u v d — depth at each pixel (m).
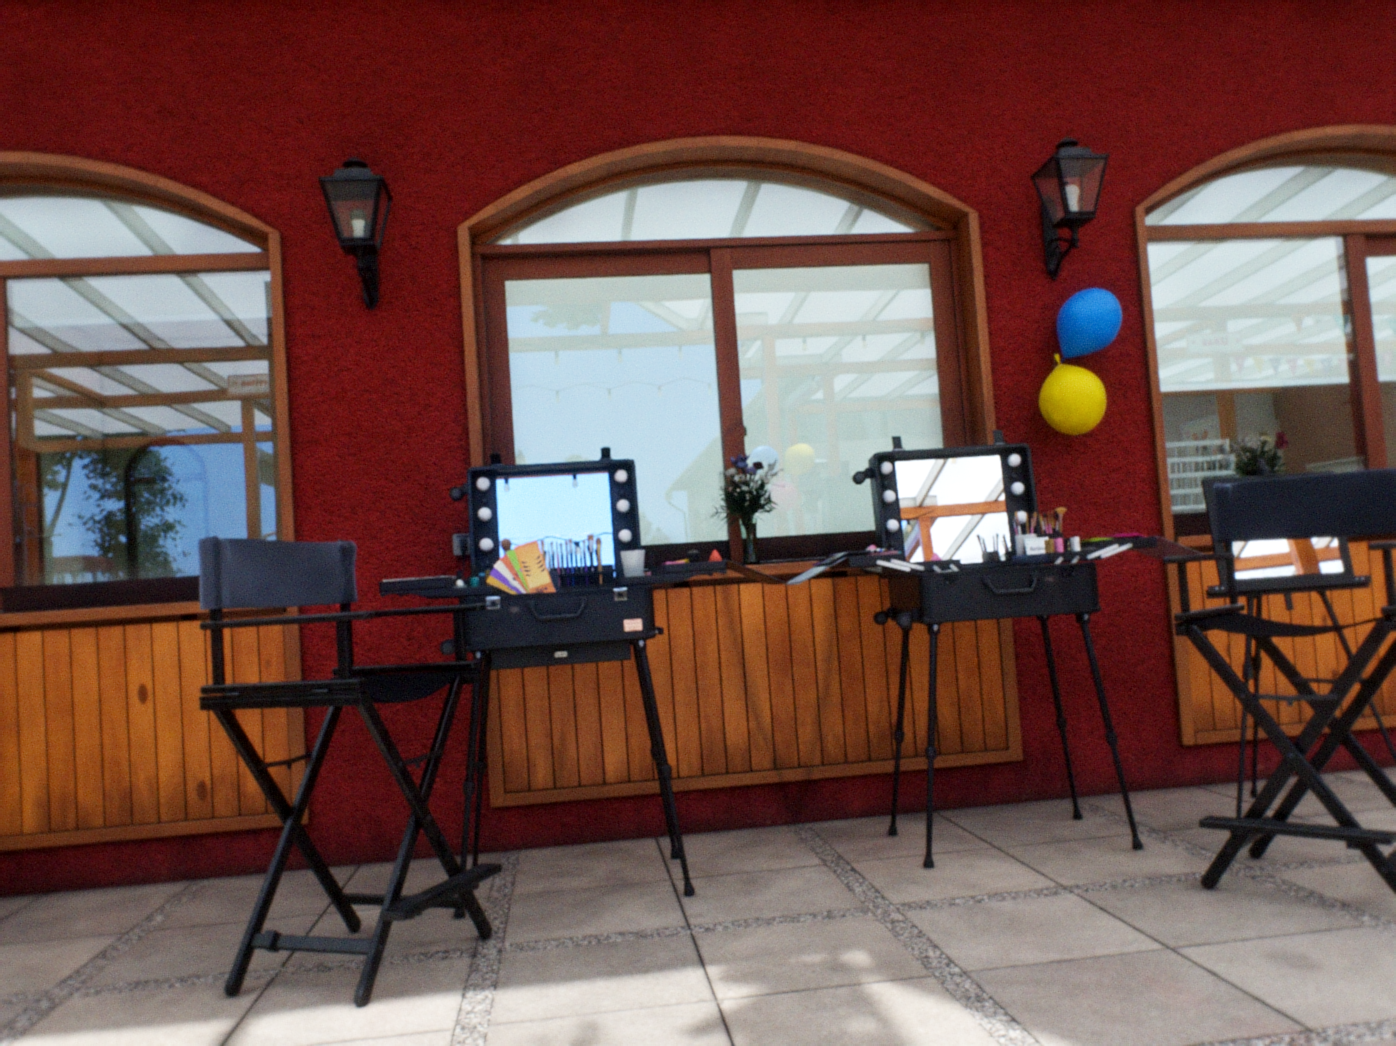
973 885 3.253
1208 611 3.175
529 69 4.302
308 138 4.189
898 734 3.934
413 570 4.141
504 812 4.127
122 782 3.967
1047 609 3.569
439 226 4.226
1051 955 2.626
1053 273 4.479
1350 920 2.723
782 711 4.254
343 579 3.220
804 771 4.238
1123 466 4.486
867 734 4.297
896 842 3.844
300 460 4.117
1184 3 4.637
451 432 4.186
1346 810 2.799
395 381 4.174
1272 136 4.647
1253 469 4.542
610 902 3.334
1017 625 4.396
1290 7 4.692
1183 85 4.614
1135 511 4.480
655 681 4.205
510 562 3.488
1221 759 4.461
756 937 2.912
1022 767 4.364
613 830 4.169
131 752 3.976
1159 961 2.536
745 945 2.853
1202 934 2.698
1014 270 4.481
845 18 4.462
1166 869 3.282
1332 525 3.159
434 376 4.191
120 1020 2.609
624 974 2.697
